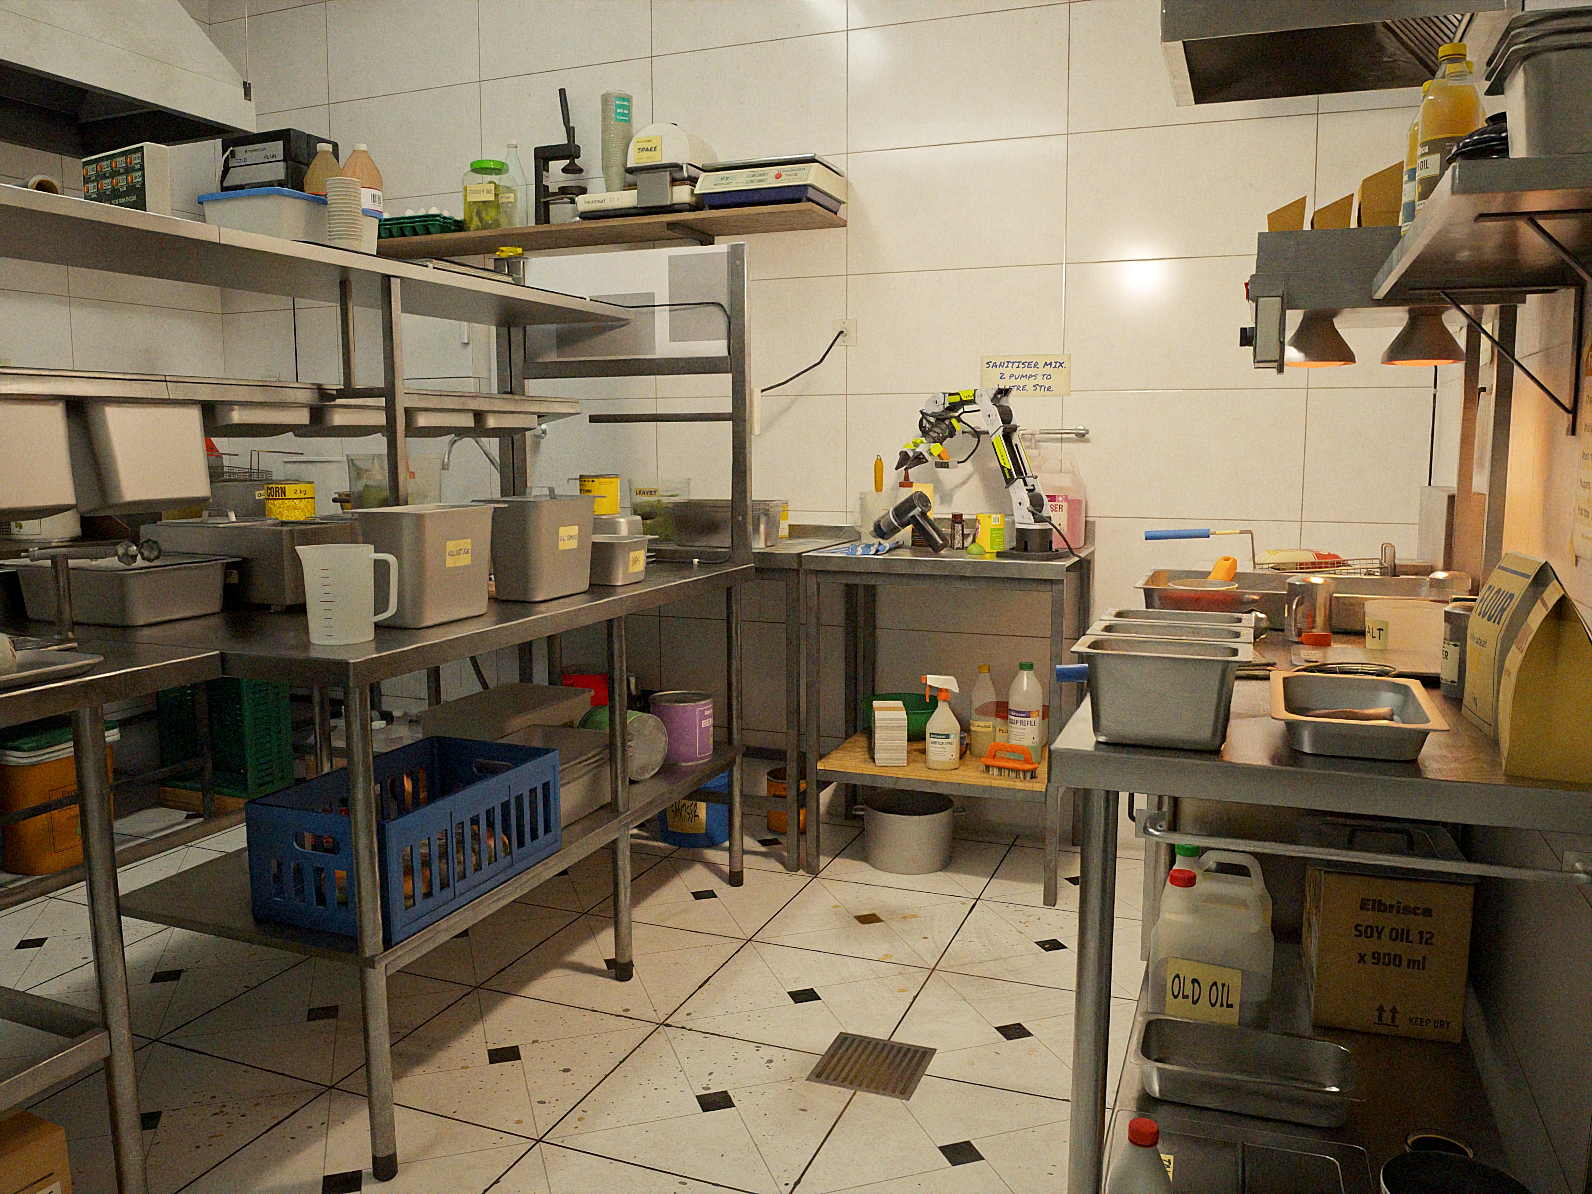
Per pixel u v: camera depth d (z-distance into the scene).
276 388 2.209
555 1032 2.392
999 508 3.507
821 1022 2.435
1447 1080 1.803
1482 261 1.602
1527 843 1.794
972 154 3.412
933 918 2.970
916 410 3.562
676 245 3.781
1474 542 2.163
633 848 3.494
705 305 3.055
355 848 1.822
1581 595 1.564
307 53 4.215
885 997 2.544
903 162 3.487
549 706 2.864
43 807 3.152
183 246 1.885
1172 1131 1.671
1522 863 1.819
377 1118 1.877
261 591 2.249
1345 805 1.129
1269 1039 1.832
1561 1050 1.531
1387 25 2.515
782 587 3.788
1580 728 1.082
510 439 3.298
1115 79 3.246
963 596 3.578
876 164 3.517
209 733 3.998
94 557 2.084
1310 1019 2.009
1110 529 3.398
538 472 4.066
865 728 3.612
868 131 3.514
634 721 2.785
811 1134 2.033
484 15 3.935
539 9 3.859
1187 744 1.208
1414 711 1.270
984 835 3.600
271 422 2.243
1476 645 1.293
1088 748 1.223
